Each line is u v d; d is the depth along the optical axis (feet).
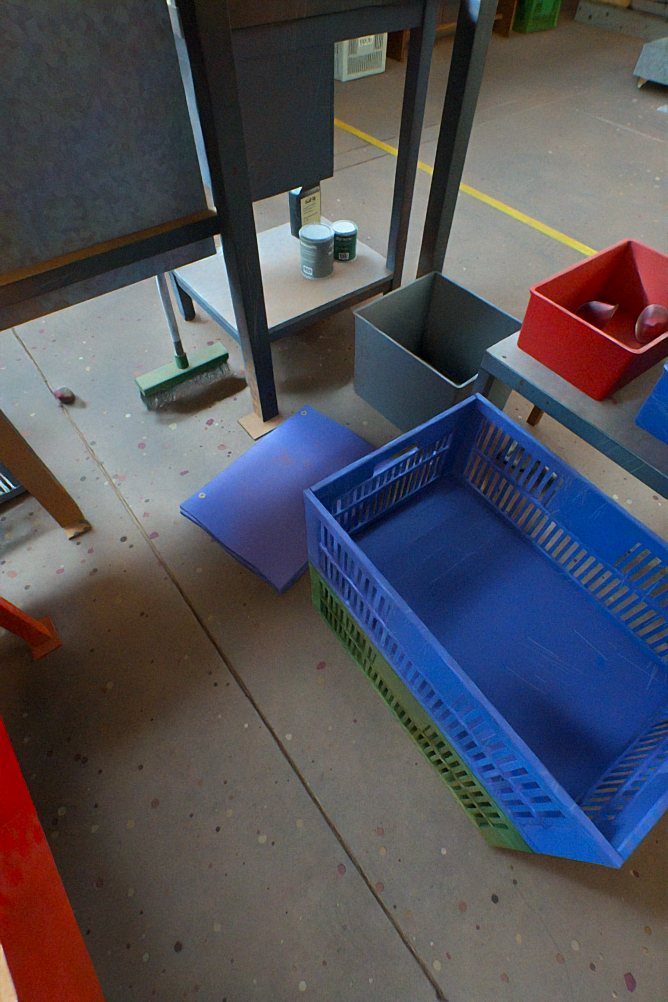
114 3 2.397
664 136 9.458
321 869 2.868
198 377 5.135
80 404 4.988
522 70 11.616
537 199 7.820
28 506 4.268
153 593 3.831
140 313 5.880
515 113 9.988
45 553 4.010
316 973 2.614
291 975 2.607
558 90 10.854
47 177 2.694
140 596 3.814
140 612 3.740
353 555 2.289
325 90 3.509
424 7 3.534
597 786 2.354
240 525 3.996
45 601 3.773
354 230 5.123
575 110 10.160
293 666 3.534
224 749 3.217
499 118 9.805
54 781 3.092
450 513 3.315
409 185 4.561
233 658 3.557
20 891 1.613
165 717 3.320
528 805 2.028
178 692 3.414
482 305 4.541
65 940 1.676
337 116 9.667
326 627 3.706
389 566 3.075
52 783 3.085
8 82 2.351
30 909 1.606
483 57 3.589
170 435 4.776
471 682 1.940
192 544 4.089
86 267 3.026
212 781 3.111
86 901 2.762
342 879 2.844
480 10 3.320
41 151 2.603
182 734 3.262
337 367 5.402
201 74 2.607
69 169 2.732
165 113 2.839
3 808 1.798
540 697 2.643
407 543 3.173
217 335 5.674
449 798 3.087
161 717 3.319
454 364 5.225
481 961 2.656
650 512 4.381
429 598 2.957
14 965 1.402
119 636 3.630
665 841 2.984
